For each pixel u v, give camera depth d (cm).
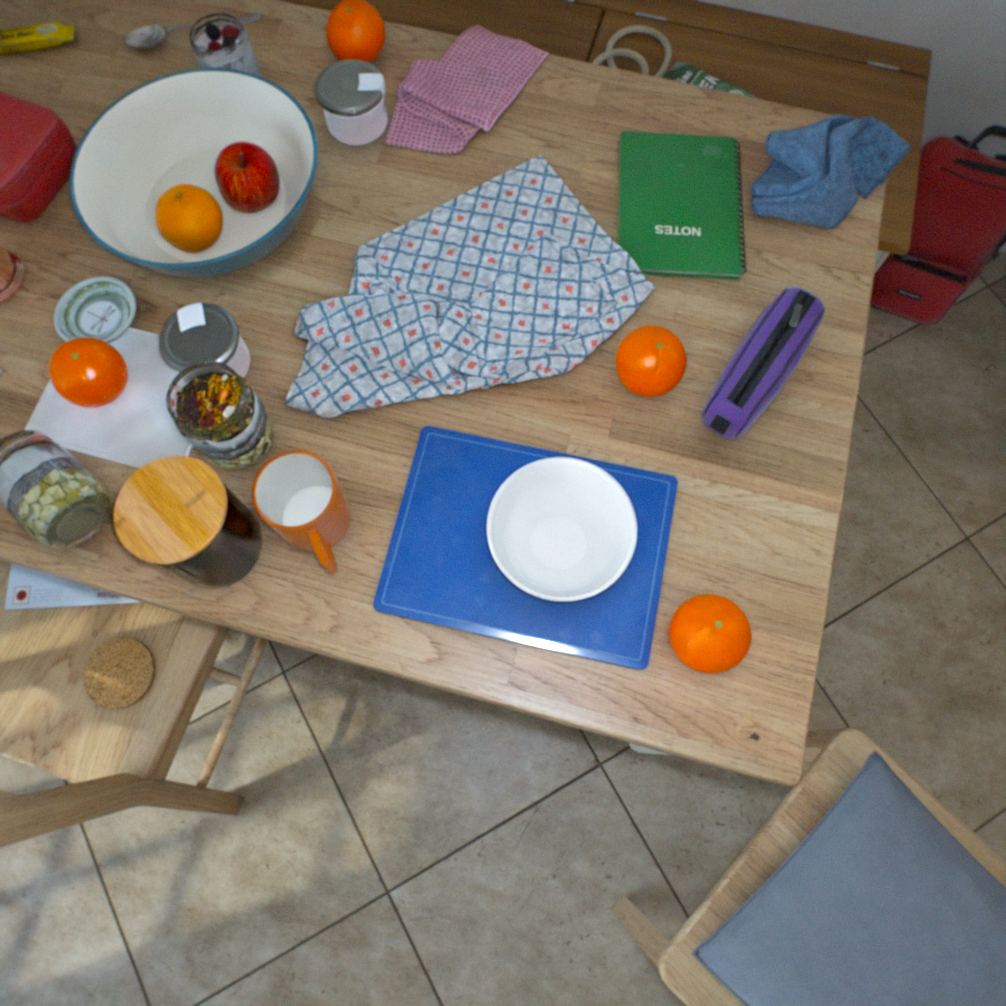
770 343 84.6
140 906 140.3
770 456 86.4
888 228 132.1
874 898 91.5
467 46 104.8
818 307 86.1
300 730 150.2
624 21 147.4
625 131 99.6
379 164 99.5
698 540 83.4
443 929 139.1
